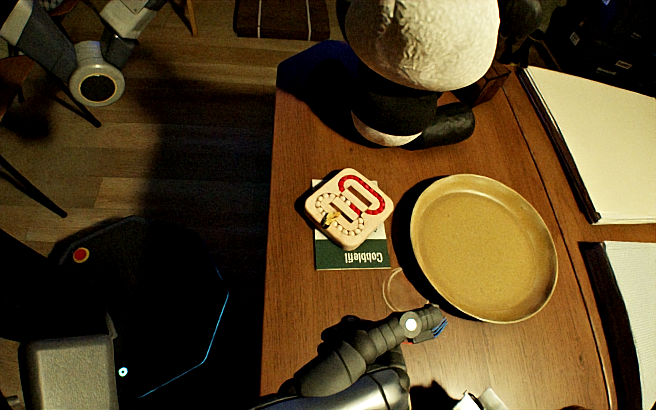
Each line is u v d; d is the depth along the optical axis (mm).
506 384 401
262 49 1757
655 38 1546
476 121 629
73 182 1223
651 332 413
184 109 1478
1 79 874
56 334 606
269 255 439
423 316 205
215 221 1242
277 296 415
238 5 1935
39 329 549
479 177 523
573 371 419
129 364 759
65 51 432
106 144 1328
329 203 469
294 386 167
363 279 442
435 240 480
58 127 1332
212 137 1426
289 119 558
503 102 673
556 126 630
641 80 2139
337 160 532
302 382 166
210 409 946
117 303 822
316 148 537
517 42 2254
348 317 237
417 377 392
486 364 410
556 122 629
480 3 322
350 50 675
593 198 545
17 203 1140
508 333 435
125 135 1364
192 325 830
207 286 884
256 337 1070
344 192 478
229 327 1071
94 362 78
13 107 1345
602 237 542
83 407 72
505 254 487
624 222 554
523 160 598
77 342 77
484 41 349
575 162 582
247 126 1484
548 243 488
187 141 1397
